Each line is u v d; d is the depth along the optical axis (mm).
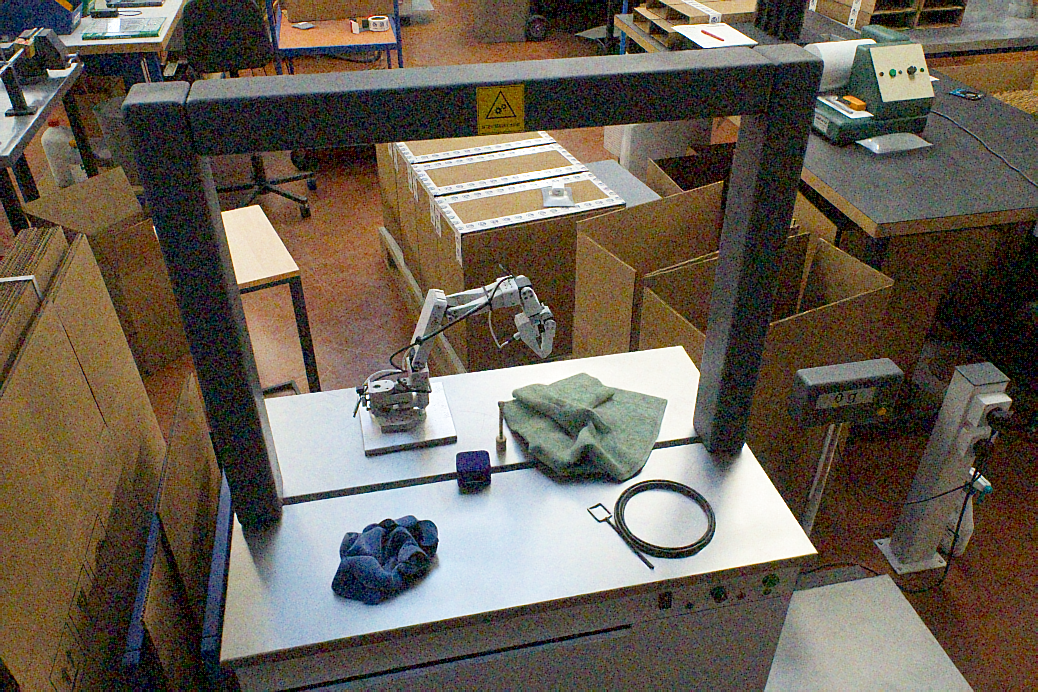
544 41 6570
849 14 3542
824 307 1885
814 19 3652
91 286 1505
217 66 3870
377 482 1412
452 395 1608
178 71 4860
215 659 1226
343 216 4001
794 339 1896
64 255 1501
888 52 2410
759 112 1108
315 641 1155
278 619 1185
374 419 1521
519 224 2452
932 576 2222
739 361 1355
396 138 1020
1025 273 2844
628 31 3578
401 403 1510
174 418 1442
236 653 1140
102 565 1353
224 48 3849
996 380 1904
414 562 1231
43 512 1168
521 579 1243
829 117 2442
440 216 2567
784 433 2092
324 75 1026
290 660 1191
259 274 2169
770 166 1157
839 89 2568
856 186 2199
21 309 1290
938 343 2960
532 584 1235
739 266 1257
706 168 3307
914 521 2174
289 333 3170
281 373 2961
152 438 1726
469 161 2827
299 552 1286
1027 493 2478
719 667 1450
